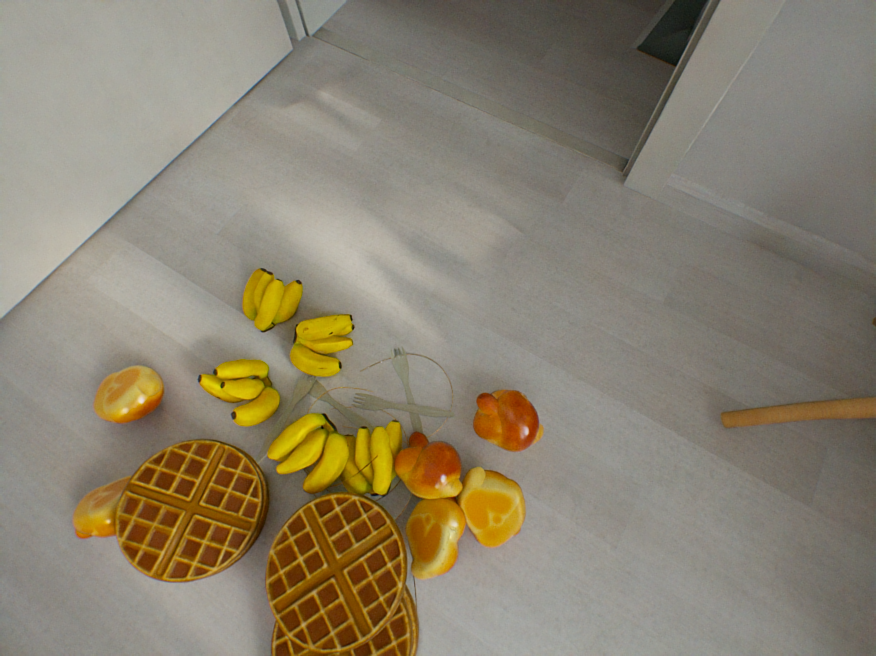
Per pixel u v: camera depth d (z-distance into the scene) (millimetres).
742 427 713
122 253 853
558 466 696
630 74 1000
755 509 668
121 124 804
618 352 762
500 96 983
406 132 950
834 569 638
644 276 814
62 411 742
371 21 1080
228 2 856
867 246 738
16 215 738
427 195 889
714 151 748
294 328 790
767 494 676
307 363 729
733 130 704
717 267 818
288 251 848
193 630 625
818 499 672
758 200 776
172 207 890
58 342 788
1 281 769
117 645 620
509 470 695
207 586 644
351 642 552
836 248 762
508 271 823
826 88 596
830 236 759
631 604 626
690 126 719
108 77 749
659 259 827
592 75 1001
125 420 688
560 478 689
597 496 679
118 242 862
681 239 841
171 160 922
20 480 703
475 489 630
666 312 788
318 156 931
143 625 628
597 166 908
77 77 713
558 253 835
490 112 963
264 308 727
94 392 753
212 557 613
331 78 1013
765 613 620
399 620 592
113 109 781
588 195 882
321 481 640
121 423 693
